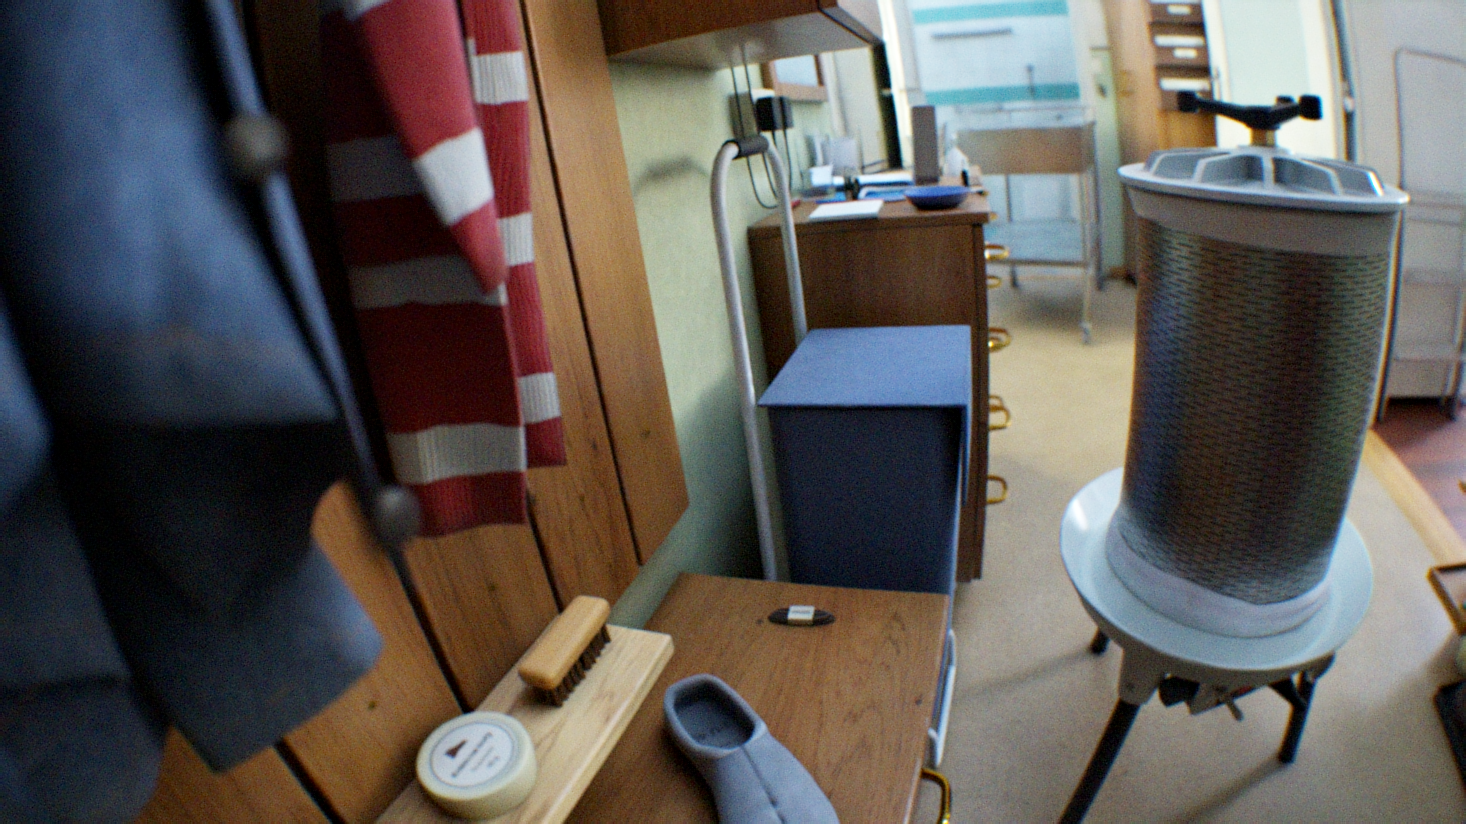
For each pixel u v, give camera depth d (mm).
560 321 552
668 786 520
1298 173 432
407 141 250
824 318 1059
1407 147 1065
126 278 104
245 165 130
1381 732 559
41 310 95
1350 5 943
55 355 96
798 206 1213
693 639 703
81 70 93
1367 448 1224
